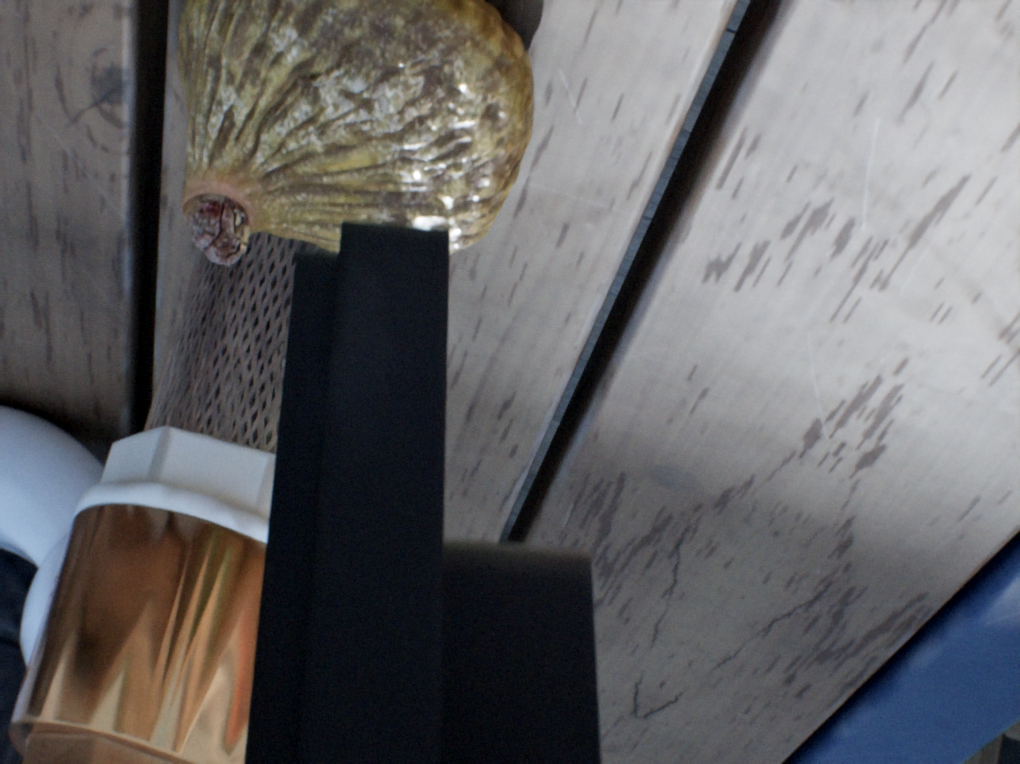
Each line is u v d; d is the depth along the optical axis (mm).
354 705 86
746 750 493
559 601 104
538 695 99
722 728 486
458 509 429
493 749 97
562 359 363
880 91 276
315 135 286
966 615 397
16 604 476
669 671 467
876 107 279
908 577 392
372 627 89
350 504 94
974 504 361
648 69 288
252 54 281
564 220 326
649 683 477
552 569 105
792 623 425
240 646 310
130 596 312
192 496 315
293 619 91
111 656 309
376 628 89
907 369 331
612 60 289
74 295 401
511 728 98
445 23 275
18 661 473
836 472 367
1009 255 298
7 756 467
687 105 293
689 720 488
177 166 349
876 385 338
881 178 292
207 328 332
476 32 276
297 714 87
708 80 1808
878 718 449
